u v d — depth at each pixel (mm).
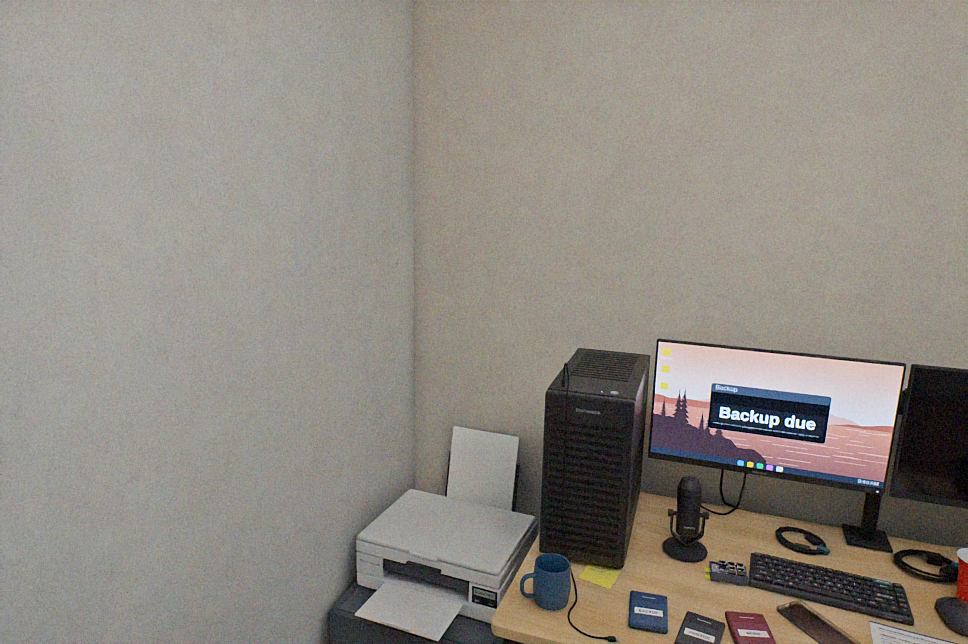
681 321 1808
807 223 1651
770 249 1693
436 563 1674
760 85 1626
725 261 1737
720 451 1628
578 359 1718
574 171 1829
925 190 1549
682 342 1602
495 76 1854
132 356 1101
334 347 1680
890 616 1353
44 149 929
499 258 1959
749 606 1395
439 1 1868
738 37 1622
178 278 1179
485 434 2007
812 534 1659
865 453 1510
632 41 1710
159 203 1124
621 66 1731
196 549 1284
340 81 1595
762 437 1584
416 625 1577
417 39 1913
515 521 1842
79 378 1013
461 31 1863
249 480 1414
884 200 1582
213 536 1326
